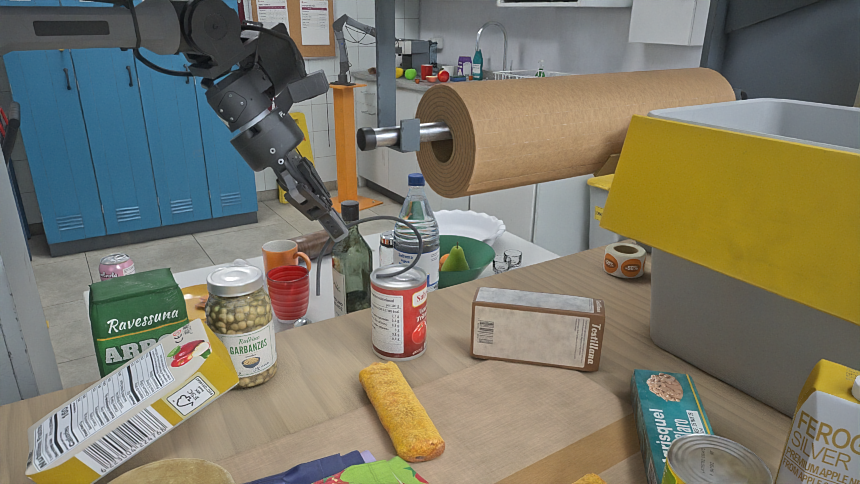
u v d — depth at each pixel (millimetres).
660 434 609
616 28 3162
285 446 639
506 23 3876
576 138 762
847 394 418
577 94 771
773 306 676
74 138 3285
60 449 546
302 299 1209
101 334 619
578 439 654
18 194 3598
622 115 799
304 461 618
